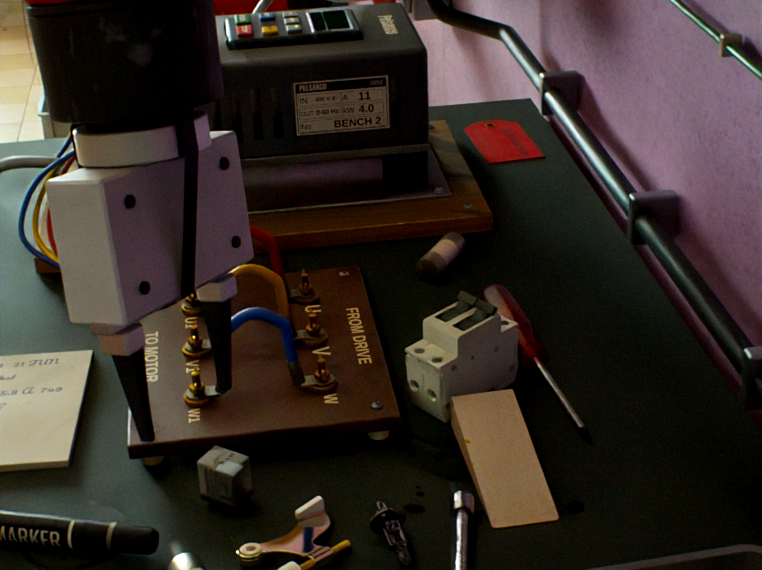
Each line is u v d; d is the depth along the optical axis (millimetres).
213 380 979
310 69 1180
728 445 927
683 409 968
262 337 1031
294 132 1206
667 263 1030
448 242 1168
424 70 1197
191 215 611
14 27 4502
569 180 1326
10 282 1176
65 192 577
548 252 1192
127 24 564
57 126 3469
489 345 968
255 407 946
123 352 600
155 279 602
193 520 875
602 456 921
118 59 568
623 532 849
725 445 928
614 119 1263
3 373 1032
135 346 603
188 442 915
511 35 1513
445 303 1117
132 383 612
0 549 855
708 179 1033
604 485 893
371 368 986
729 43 934
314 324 1006
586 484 894
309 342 1015
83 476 921
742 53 915
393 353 1050
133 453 913
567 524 858
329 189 1239
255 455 936
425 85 1204
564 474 905
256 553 828
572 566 823
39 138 3615
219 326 672
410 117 1215
